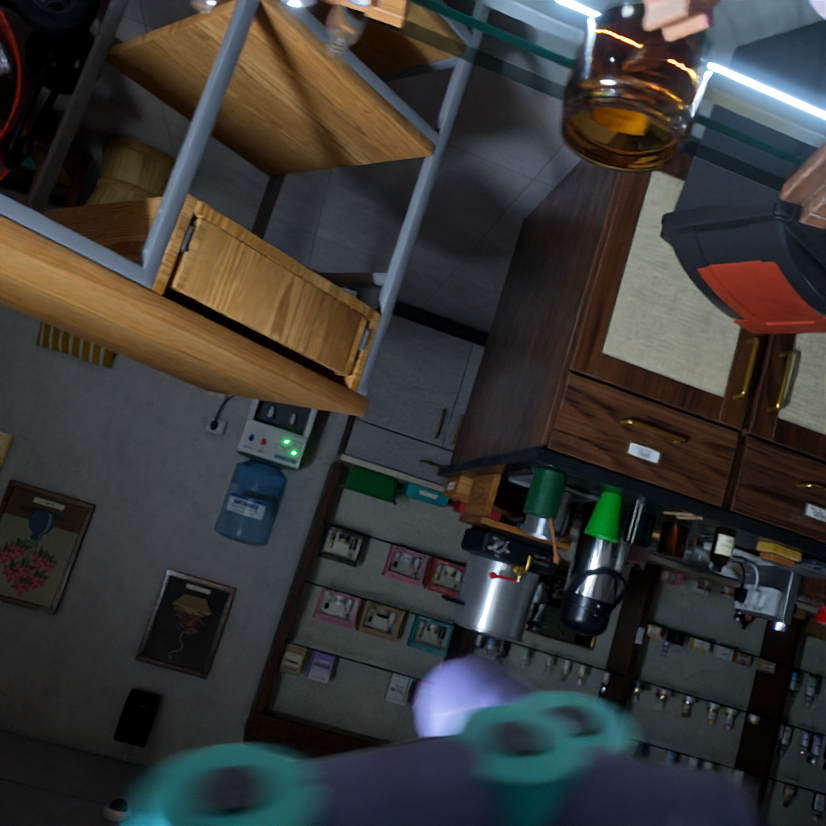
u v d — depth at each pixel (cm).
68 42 240.5
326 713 424.4
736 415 192.5
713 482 189.4
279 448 398.8
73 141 337.7
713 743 465.8
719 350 194.1
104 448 417.5
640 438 186.9
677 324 192.5
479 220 293.7
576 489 203.9
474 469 228.0
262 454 396.9
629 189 193.1
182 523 421.3
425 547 444.2
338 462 414.0
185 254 119.5
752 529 188.7
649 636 464.8
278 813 6.9
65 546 406.8
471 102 221.8
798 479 194.0
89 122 313.5
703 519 190.6
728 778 8.1
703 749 464.2
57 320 146.6
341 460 398.9
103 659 406.8
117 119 302.9
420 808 7.3
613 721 10.4
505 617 217.7
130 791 367.6
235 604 422.3
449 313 412.0
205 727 413.0
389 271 152.6
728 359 194.3
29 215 102.7
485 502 222.0
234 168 314.6
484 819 7.5
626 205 192.5
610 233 190.9
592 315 187.7
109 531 413.7
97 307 121.9
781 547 193.0
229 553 424.4
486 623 217.0
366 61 171.3
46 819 314.9
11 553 401.2
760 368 208.1
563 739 8.4
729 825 7.6
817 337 199.9
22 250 102.6
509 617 218.1
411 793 7.4
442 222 305.2
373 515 440.3
